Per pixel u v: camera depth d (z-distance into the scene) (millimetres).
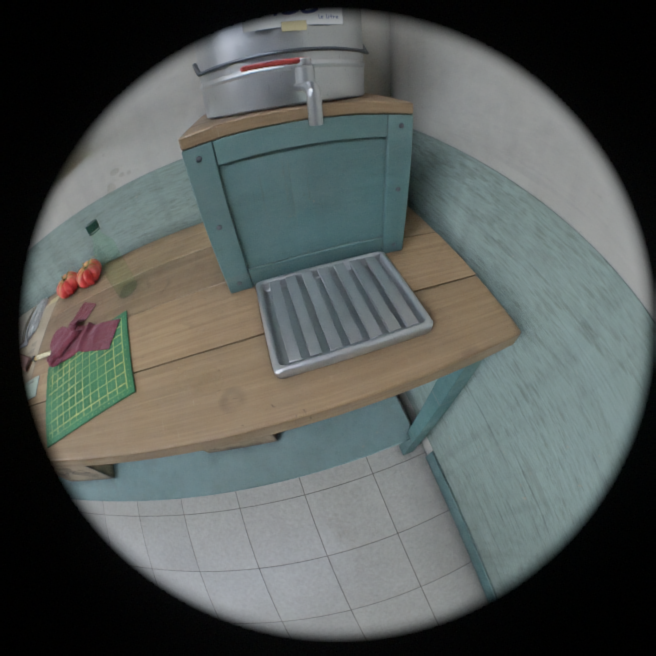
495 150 357
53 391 357
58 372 388
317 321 442
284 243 462
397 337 399
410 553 838
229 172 335
